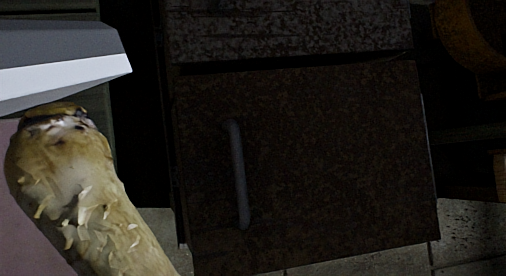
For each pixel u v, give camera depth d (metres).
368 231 0.420
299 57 0.423
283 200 0.402
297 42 0.418
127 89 1.069
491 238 1.280
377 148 0.429
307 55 0.420
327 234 0.410
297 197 0.405
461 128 0.698
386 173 0.430
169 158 0.601
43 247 0.183
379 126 0.432
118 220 0.063
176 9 0.392
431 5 0.683
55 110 0.070
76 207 0.061
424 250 1.223
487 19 0.705
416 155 0.439
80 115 0.072
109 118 0.319
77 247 0.062
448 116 1.274
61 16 0.314
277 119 0.407
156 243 0.067
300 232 0.404
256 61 0.423
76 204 0.061
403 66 0.444
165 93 0.606
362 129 0.427
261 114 0.403
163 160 1.069
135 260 0.062
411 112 0.442
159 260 0.065
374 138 0.429
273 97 0.407
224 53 0.399
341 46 0.429
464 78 1.204
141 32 1.081
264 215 0.397
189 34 0.393
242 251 0.389
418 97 0.445
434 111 1.264
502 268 1.279
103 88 0.318
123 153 1.048
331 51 0.426
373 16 0.440
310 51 0.420
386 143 0.432
